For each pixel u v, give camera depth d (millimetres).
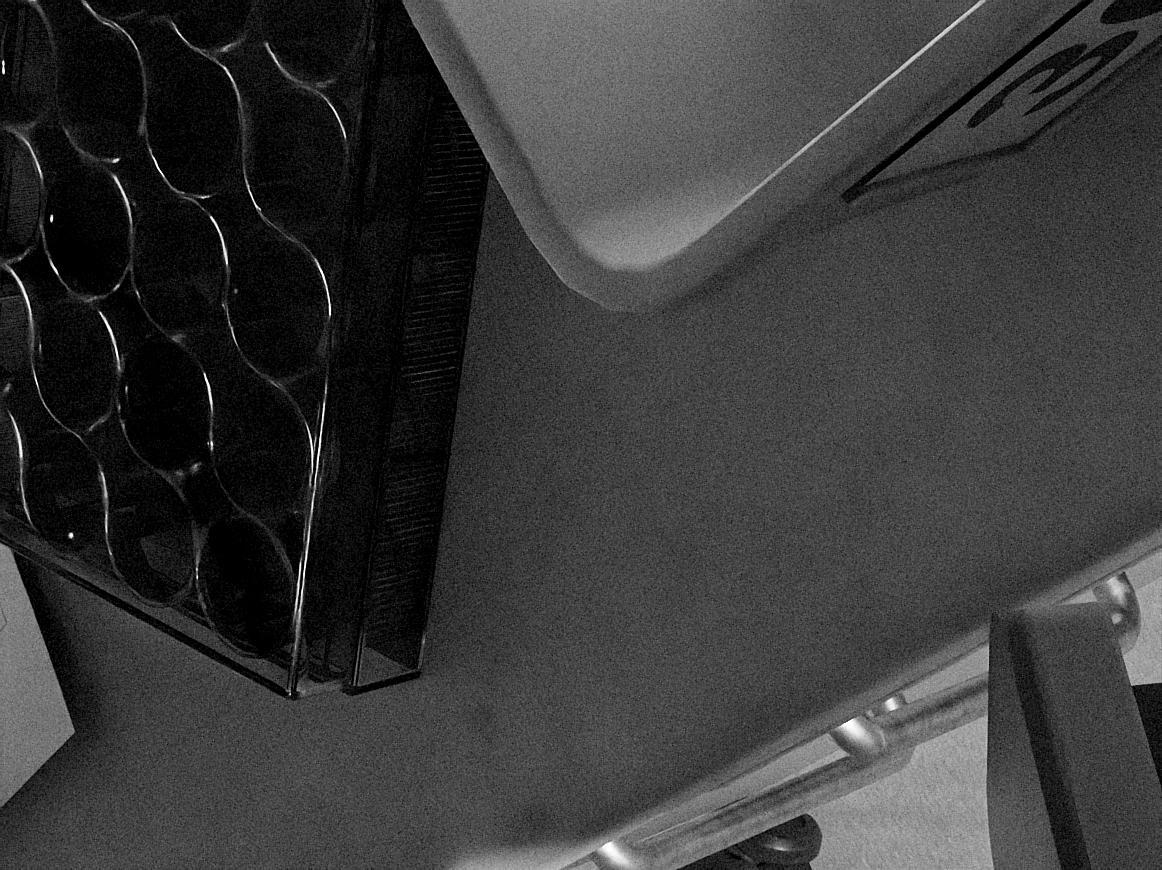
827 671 318
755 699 325
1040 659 155
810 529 315
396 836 370
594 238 255
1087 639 156
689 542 328
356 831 375
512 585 348
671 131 271
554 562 343
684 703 332
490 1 264
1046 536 295
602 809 347
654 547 331
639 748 338
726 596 325
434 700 361
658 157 267
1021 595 302
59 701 404
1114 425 286
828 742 1208
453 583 355
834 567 314
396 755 368
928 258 299
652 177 265
